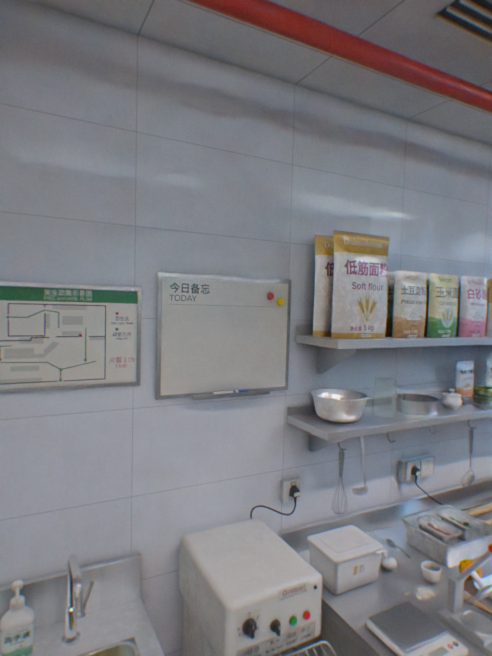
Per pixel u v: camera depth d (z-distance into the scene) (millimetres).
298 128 1688
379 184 1896
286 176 1675
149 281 1452
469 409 1927
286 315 1698
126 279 1416
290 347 1730
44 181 1289
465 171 2152
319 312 1666
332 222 1790
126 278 1416
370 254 1602
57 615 1357
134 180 1410
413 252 2017
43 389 1313
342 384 1865
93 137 1345
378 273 1612
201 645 1368
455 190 2126
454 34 1340
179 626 1576
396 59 1283
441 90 1409
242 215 1598
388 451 2017
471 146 2161
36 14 1254
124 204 1400
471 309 1865
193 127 1491
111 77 1359
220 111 1534
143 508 1488
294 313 1729
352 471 1921
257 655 1202
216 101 1525
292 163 1684
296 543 1773
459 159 2126
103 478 1419
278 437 1728
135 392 1452
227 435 1622
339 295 1559
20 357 1285
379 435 1984
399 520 2047
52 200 1302
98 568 1407
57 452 1350
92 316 1372
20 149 1255
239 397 1636
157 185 1446
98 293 1377
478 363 2287
